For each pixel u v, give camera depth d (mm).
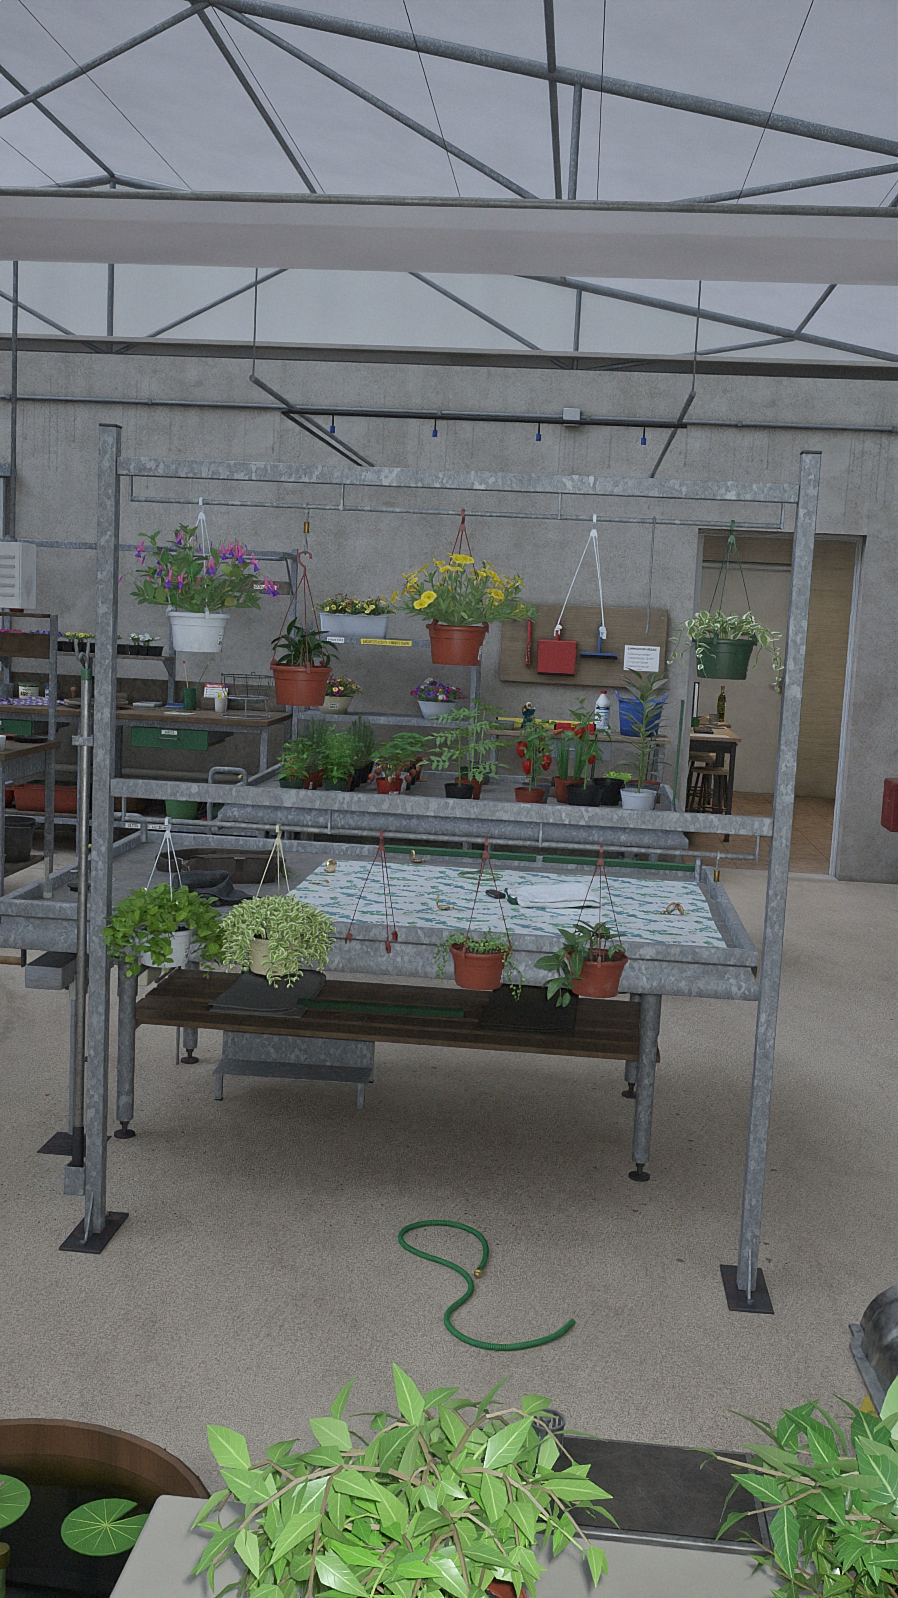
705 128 5602
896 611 8607
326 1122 4273
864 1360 2512
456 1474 834
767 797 12967
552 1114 4436
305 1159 3980
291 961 3237
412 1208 3689
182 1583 979
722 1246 3553
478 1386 2855
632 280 8305
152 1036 5026
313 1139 4132
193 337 8903
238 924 3285
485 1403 899
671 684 8782
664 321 8631
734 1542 1686
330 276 8782
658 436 8616
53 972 3676
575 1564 1018
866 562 8590
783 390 8518
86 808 3329
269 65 6125
